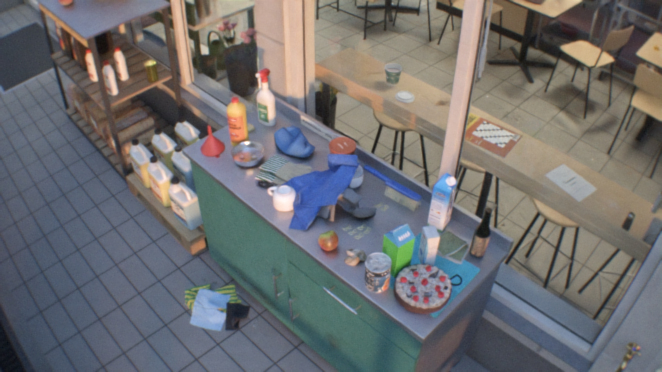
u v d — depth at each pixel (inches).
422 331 67.90
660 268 61.10
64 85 178.14
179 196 115.26
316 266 80.30
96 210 130.17
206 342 102.75
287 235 80.63
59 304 106.87
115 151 142.00
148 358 98.78
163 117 157.54
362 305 75.91
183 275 115.69
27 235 122.06
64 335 100.80
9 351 95.64
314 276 82.41
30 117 162.71
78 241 121.69
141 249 120.91
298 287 88.73
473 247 76.28
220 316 107.07
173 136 148.23
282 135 95.69
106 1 124.29
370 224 82.64
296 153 93.47
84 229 124.86
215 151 94.50
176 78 133.96
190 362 98.90
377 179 90.57
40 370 93.36
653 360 69.39
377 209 85.15
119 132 136.34
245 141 96.50
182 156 125.38
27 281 110.87
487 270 75.76
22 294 107.82
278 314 101.80
